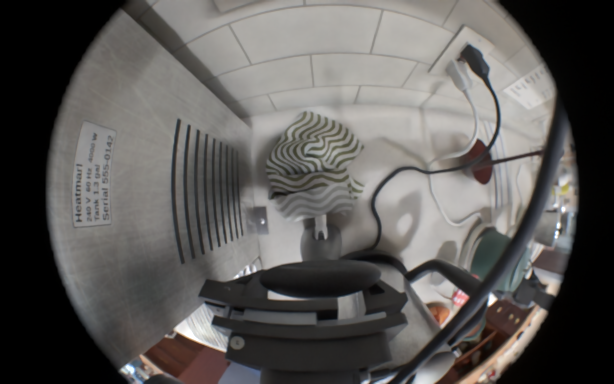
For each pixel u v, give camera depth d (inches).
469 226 10.56
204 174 6.17
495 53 2.42
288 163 10.54
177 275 3.76
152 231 3.19
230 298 3.06
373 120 11.50
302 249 6.80
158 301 2.57
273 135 11.89
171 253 3.78
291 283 3.87
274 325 2.52
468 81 4.66
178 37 3.05
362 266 4.10
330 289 3.75
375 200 11.00
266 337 2.33
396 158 11.29
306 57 6.50
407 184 11.16
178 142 4.54
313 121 11.63
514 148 10.11
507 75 3.19
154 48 2.12
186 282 4.07
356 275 3.88
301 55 6.32
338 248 6.63
